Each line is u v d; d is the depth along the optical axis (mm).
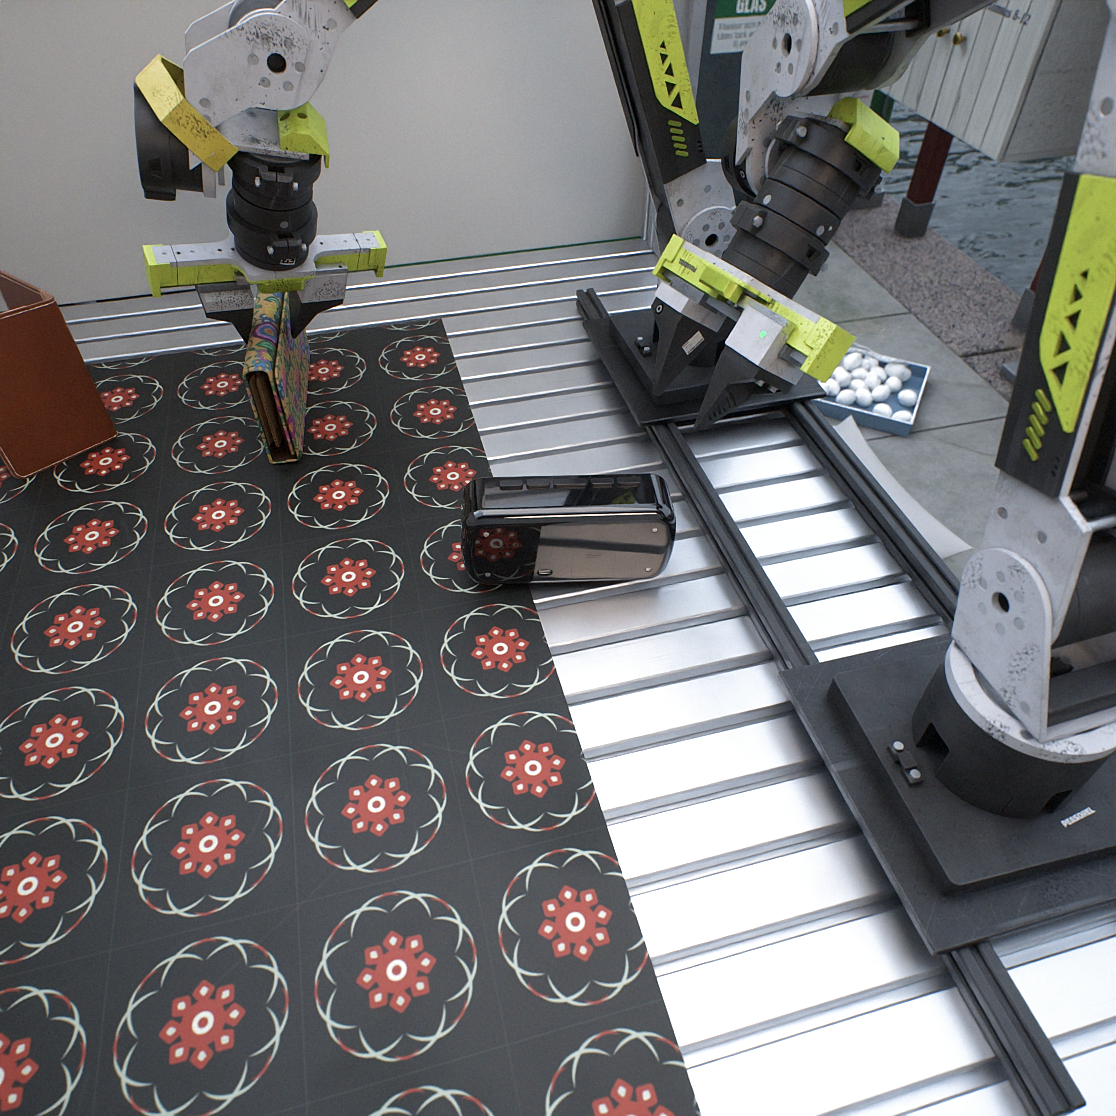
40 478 729
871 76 492
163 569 652
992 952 434
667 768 533
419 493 716
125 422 787
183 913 465
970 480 2122
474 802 513
